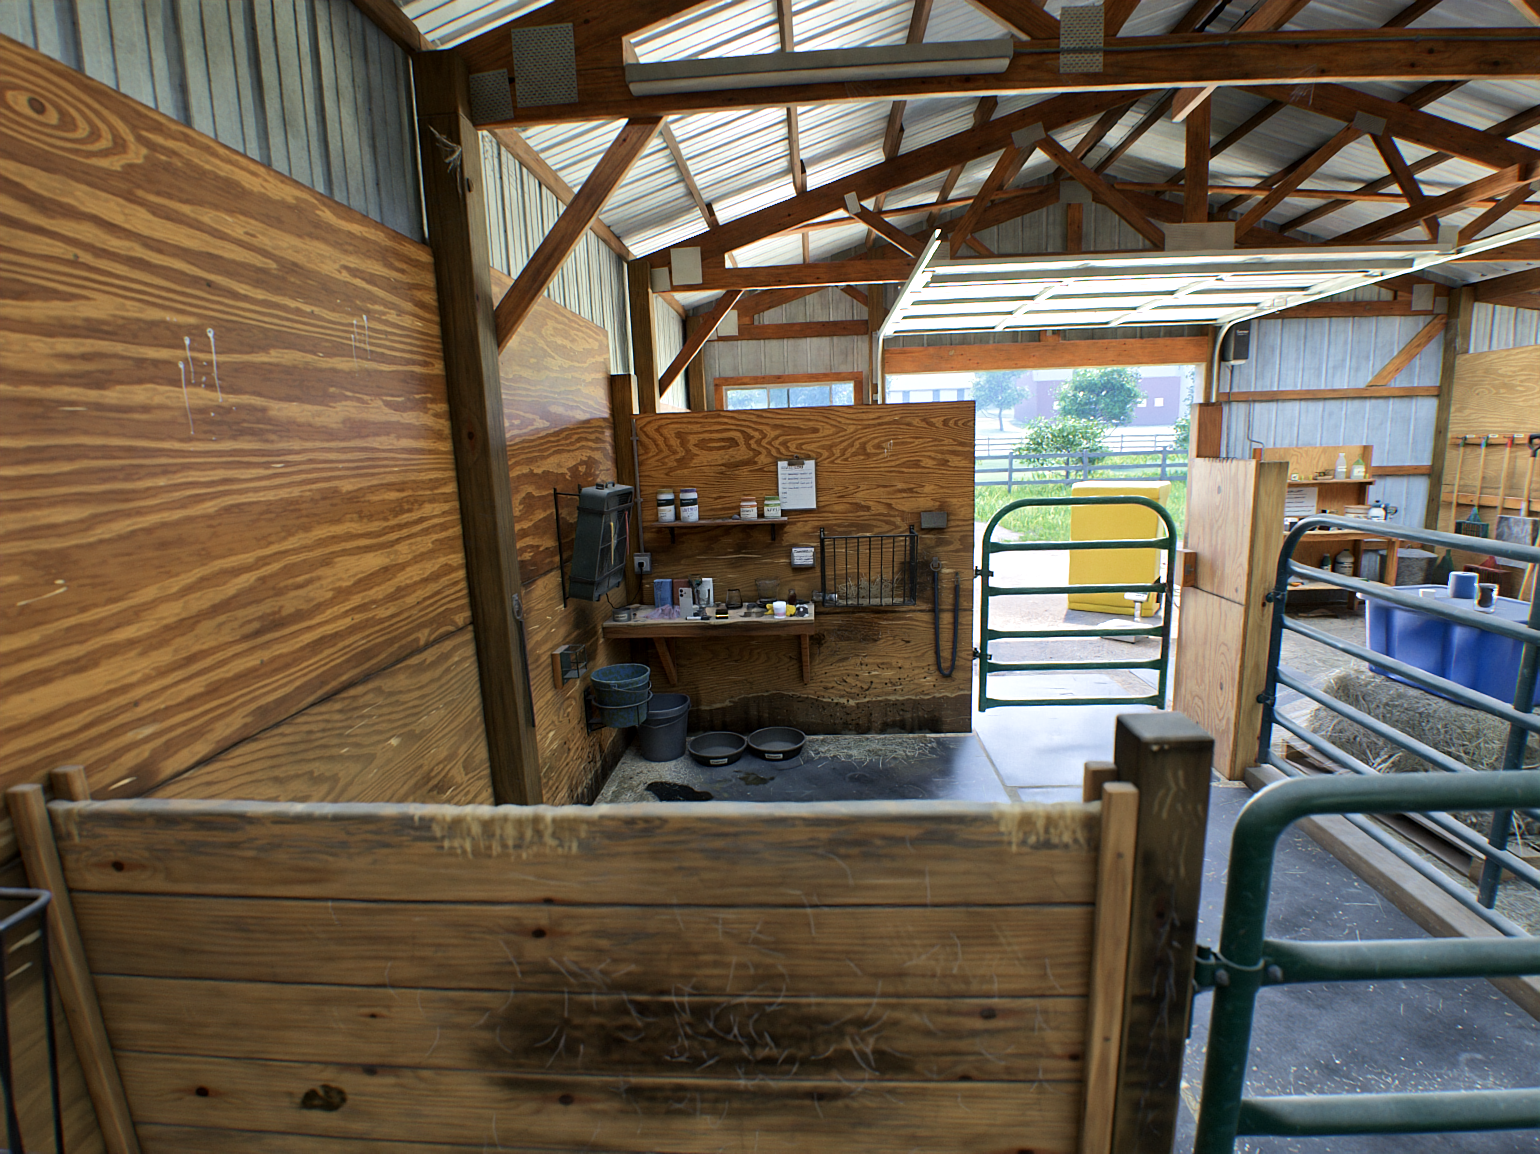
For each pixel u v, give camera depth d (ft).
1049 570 31.789
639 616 13.273
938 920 3.162
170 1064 3.580
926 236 22.113
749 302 22.777
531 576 9.713
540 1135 3.509
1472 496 20.761
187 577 4.329
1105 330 22.420
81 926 3.456
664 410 18.976
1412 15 11.923
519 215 10.035
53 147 3.520
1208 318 20.888
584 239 12.943
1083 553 23.795
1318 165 14.524
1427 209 12.906
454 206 7.260
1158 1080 3.147
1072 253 15.137
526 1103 3.478
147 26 4.250
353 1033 3.465
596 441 12.773
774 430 13.506
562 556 10.882
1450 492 21.678
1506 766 7.124
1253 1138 5.733
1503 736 9.070
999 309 18.883
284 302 5.201
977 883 3.120
